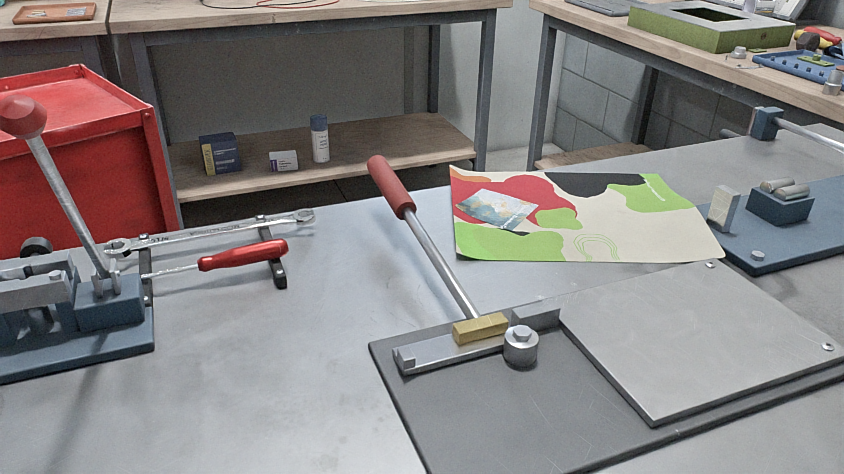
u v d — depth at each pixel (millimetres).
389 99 2839
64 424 440
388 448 426
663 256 641
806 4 1734
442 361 480
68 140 1272
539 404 452
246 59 2517
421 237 593
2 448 422
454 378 474
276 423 444
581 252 646
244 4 1971
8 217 1281
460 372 480
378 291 583
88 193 1375
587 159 2433
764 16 1642
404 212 627
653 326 519
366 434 436
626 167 834
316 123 2288
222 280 595
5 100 336
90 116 1412
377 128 2690
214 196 2150
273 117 2677
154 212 1502
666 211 702
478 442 422
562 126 3190
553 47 2193
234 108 2596
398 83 2817
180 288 583
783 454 426
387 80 2790
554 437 426
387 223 694
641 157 864
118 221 1448
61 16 1709
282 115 2687
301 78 2640
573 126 3100
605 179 799
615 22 1814
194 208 2623
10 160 1243
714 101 2251
